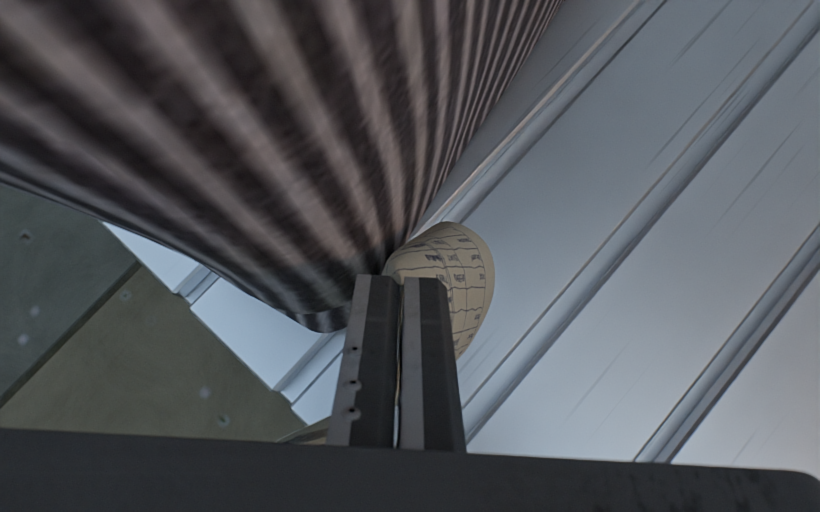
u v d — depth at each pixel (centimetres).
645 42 26.5
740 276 23.6
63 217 106.3
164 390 97.4
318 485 5.9
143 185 8.6
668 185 26.0
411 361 9.5
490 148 25.5
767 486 6.0
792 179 24.5
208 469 6.0
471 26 12.5
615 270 23.9
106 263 103.6
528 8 17.9
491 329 23.5
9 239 105.7
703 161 25.1
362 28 8.3
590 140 25.4
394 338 10.4
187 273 24.7
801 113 25.3
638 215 25.7
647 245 24.1
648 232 24.2
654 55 26.3
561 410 22.6
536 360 23.2
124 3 5.8
